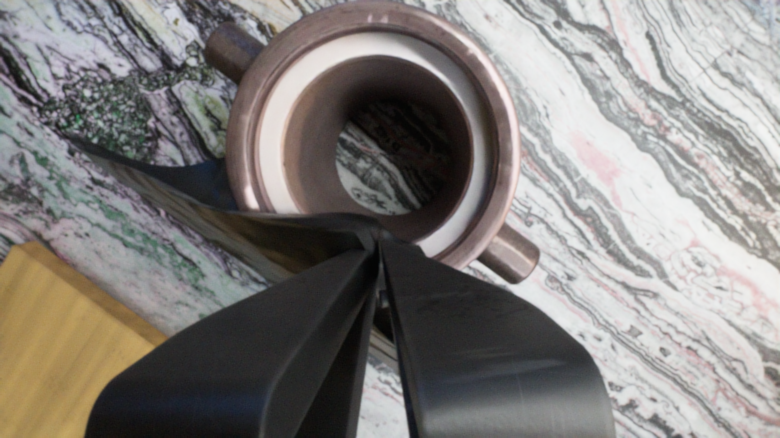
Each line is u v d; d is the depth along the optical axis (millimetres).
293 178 168
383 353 191
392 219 241
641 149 251
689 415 271
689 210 254
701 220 255
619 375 269
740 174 250
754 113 246
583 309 265
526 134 253
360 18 134
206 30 252
